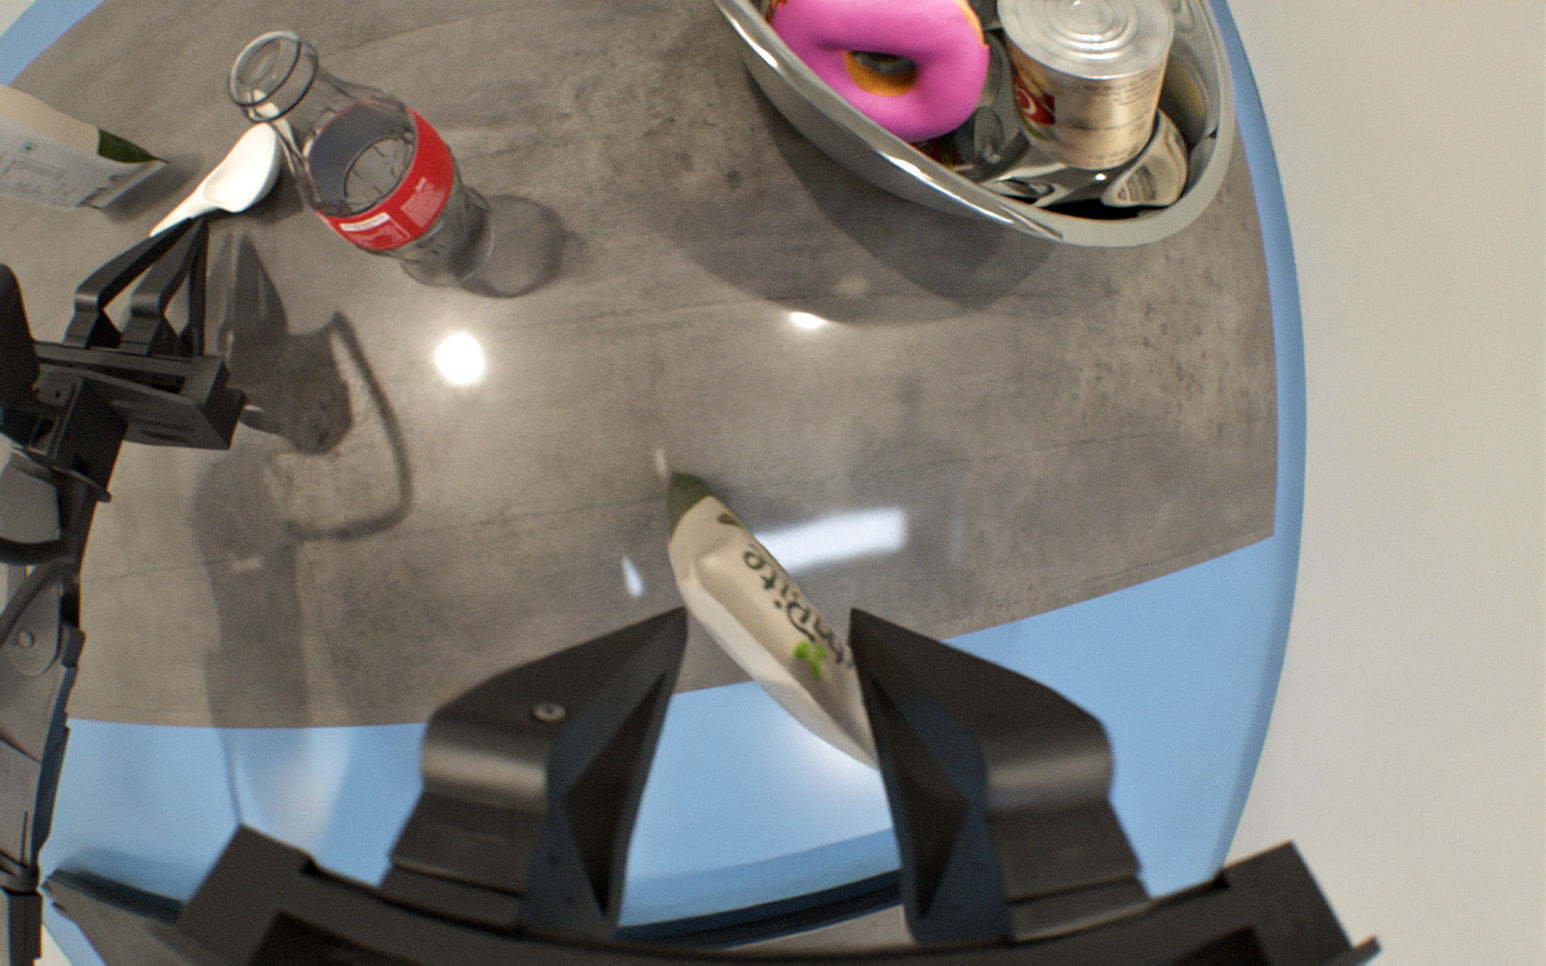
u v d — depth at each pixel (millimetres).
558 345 270
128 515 224
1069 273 318
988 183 294
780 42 158
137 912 204
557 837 68
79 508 128
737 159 273
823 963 51
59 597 109
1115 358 333
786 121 274
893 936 311
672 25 254
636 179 265
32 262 171
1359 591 341
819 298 291
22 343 79
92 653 222
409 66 229
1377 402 310
